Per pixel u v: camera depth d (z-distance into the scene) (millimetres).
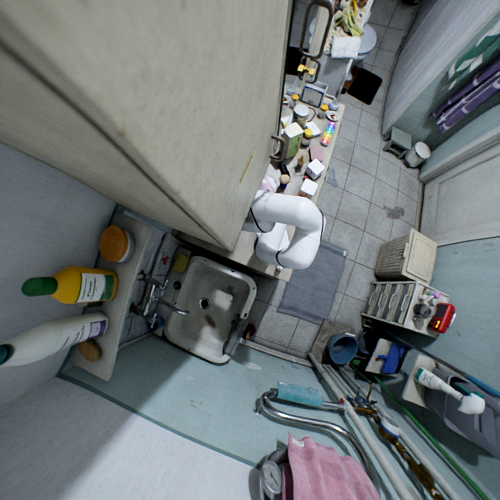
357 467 484
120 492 360
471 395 736
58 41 59
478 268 1072
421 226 1945
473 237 1153
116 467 382
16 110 109
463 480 823
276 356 1645
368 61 2281
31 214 330
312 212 565
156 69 89
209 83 142
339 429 637
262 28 176
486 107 1453
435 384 835
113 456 393
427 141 1840
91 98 68
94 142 108
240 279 1165
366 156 2077
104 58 68
